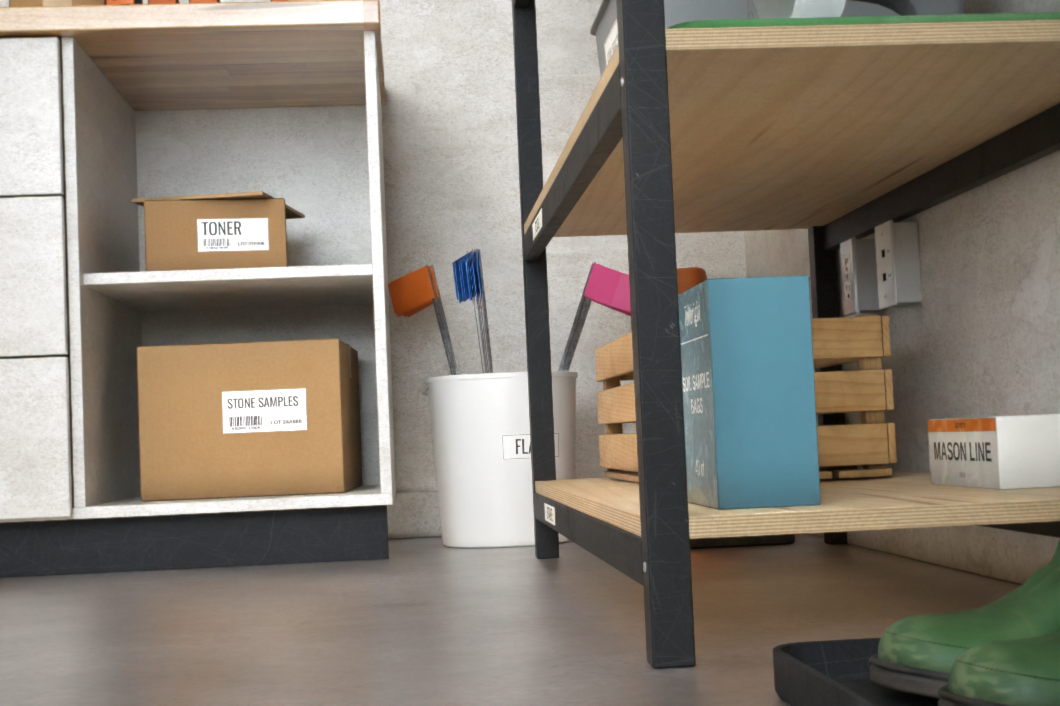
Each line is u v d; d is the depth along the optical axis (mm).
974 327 1901
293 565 2500
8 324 2459
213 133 3087
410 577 2189
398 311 2965
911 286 2088
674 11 1671
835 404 1900
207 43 2589
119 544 2520
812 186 2063
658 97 1283
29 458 2449
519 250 3131
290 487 2621
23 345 2458
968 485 1574
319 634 1578
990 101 1555
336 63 2763
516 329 3121
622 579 2025
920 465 2123
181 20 2487
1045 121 1608
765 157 1824
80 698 1230
